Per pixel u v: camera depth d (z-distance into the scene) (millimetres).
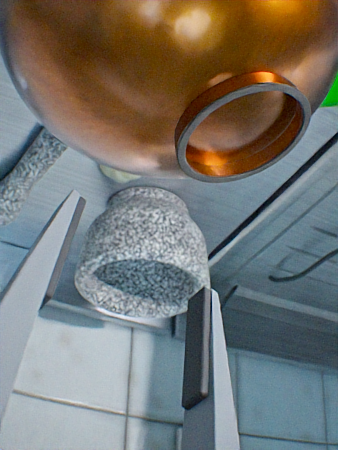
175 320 733
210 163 289
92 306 685
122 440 633
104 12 227
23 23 250
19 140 532
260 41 236
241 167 294
